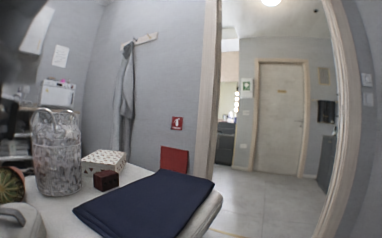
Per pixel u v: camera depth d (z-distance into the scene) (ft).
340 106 2.374
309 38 7.171
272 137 8.507
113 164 1.708
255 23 7.359
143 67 4.537
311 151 7.142
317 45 6.949
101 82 5.685
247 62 9.094
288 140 8.044
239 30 8.400
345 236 1.765
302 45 7.424
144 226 0.892
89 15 5.872
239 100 9.291
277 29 7.408
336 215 1.973
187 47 3.837
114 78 5.238
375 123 1.744
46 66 4.579
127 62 4.477
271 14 6.243
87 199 1.140
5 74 0.195
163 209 1.154
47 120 1.034
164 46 4.198
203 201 1.445
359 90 1.926
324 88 6.858
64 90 4.712
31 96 4.157
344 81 2.162
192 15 3.815
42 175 0.958
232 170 9.044
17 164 3.175
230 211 4.445
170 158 3.822
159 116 4.145
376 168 1.568
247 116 9.031
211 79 3.453
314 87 7.162
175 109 3.917
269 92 8.676
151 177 1.824
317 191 5.295
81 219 0.833
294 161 7.787
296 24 6.412
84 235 0.698
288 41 7.840
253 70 8.916
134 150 4.560
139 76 4.594
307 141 7.261
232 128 10.392
